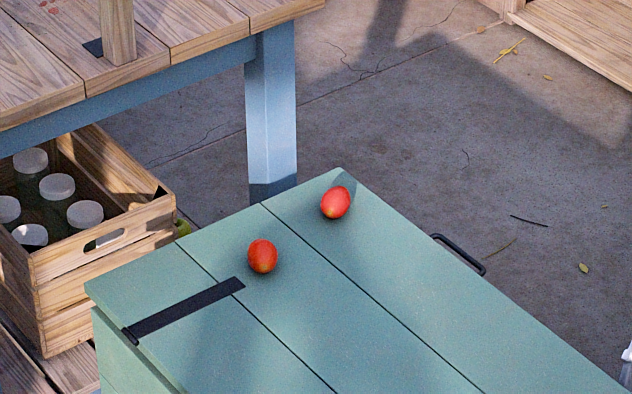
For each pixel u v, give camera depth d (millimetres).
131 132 3666
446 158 3576
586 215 3399
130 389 2364
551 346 2238
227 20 2377
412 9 4139
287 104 2590
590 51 3886
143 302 2319
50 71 2258
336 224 2474
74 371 2669
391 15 4113
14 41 2328
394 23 4079
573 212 3408
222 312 2301
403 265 2389
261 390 2165
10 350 2713
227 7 2410
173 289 2344
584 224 3372
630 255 3285
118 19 2224
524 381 2179
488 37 4019
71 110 2328
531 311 3138
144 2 2423
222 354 2226
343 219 2485
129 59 2275
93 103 2348
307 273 2374
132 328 2269
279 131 2611
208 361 2214
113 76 2269
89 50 2300
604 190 3474
